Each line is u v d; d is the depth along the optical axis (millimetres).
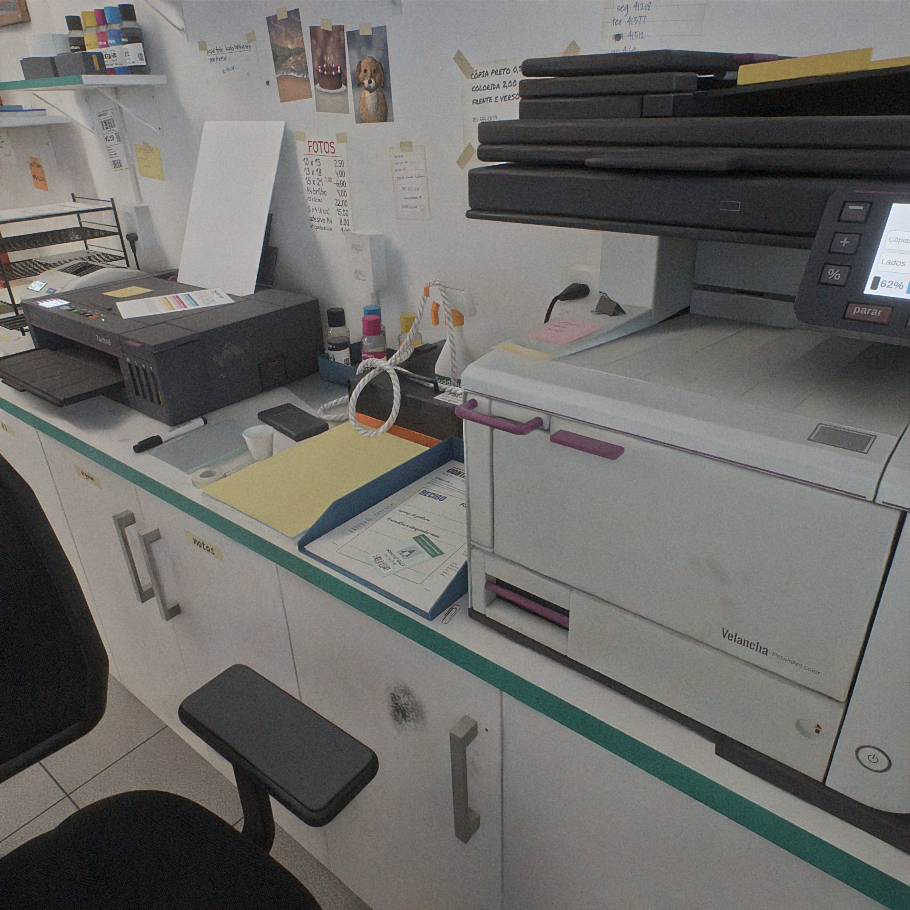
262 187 1498
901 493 433
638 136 490
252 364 1345
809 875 571
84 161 2088
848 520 461
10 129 2315
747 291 823
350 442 1141
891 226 378
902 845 519
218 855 857
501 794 820
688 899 677
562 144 531
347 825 1143
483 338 1344
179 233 1873
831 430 485
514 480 639
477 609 744
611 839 718
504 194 561
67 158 2146
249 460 1133
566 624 667
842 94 694
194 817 909
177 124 1700
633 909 739
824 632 501
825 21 830
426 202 1307
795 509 481
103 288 1565
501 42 1096
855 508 455
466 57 1144
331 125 1386
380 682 899
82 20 1789
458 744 779
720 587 542
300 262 1602
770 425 499
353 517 960
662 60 514
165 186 1832
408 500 987
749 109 640
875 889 520
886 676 483
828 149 425
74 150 2101
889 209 380
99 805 932
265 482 1029
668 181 477
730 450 494
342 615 896
